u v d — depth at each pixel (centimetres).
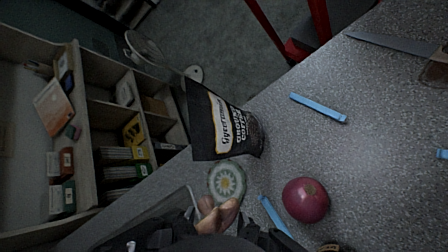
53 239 92.6
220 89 169.2
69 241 78.4
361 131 34.6
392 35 34.7
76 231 77.2
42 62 131.4
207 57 183.8
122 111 135.7
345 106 36.5
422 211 29.1
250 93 153.1
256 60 155.5
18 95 116.8
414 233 29.2
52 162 94.4
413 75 32.3
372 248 31.2
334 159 36.0
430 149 29.8
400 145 31.6
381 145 32.8
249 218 20.1
